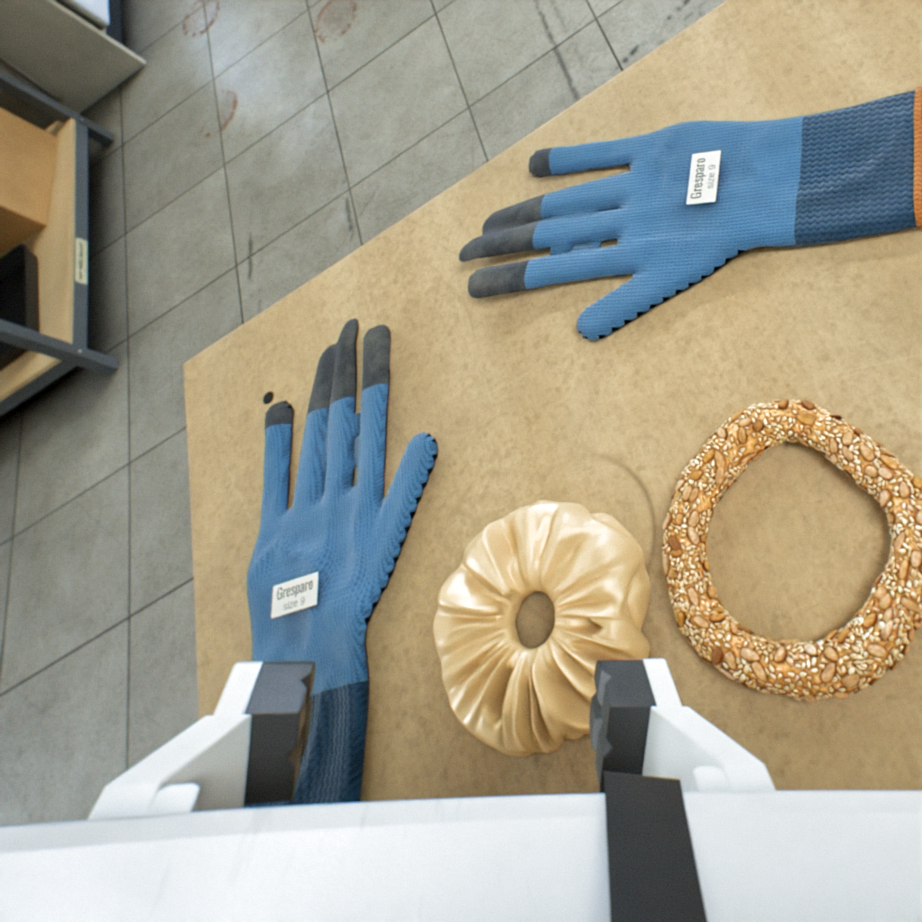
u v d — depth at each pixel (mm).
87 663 1769
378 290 574
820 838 140
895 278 418
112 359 2113
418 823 134
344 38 2250
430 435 498
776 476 406
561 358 487
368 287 579
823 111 474
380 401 518
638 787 144
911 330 405
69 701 1749
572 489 451
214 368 615
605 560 396
